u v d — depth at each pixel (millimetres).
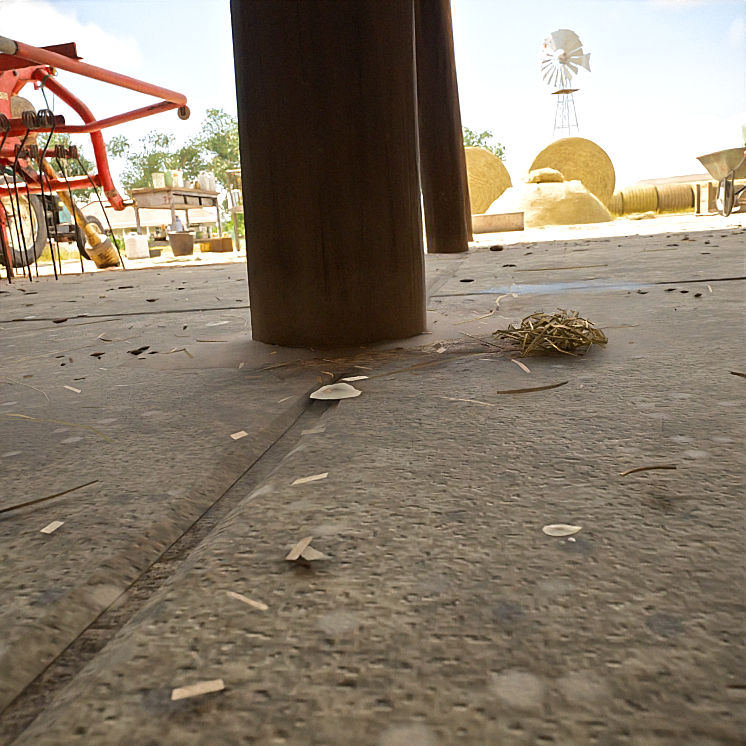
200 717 133
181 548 220
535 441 285
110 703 140
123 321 918
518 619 158
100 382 492
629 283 907
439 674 141
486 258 1888
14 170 2201
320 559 195
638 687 132
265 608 168
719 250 1456
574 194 7942
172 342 674
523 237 4163
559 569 179
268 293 573
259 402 393
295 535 212
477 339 538
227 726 130
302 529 216
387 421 333
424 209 2439
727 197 6535
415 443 295
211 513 247
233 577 189
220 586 184
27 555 213
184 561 209
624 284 899
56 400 441
